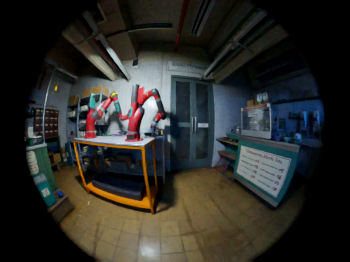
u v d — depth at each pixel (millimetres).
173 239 388
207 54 1777
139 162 1588
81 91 1395
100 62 868
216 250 193
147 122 1710
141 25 658
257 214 395
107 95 1475
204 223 556
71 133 1227
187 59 1725
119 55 1250
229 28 732
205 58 1777
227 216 570
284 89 839
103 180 852
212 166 1949
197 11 440
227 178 1379
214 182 1328
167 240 374
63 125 1215
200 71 1758
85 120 1221
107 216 478
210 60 1751
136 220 568
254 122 971
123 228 410
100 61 857
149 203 689
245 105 1998
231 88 1909
